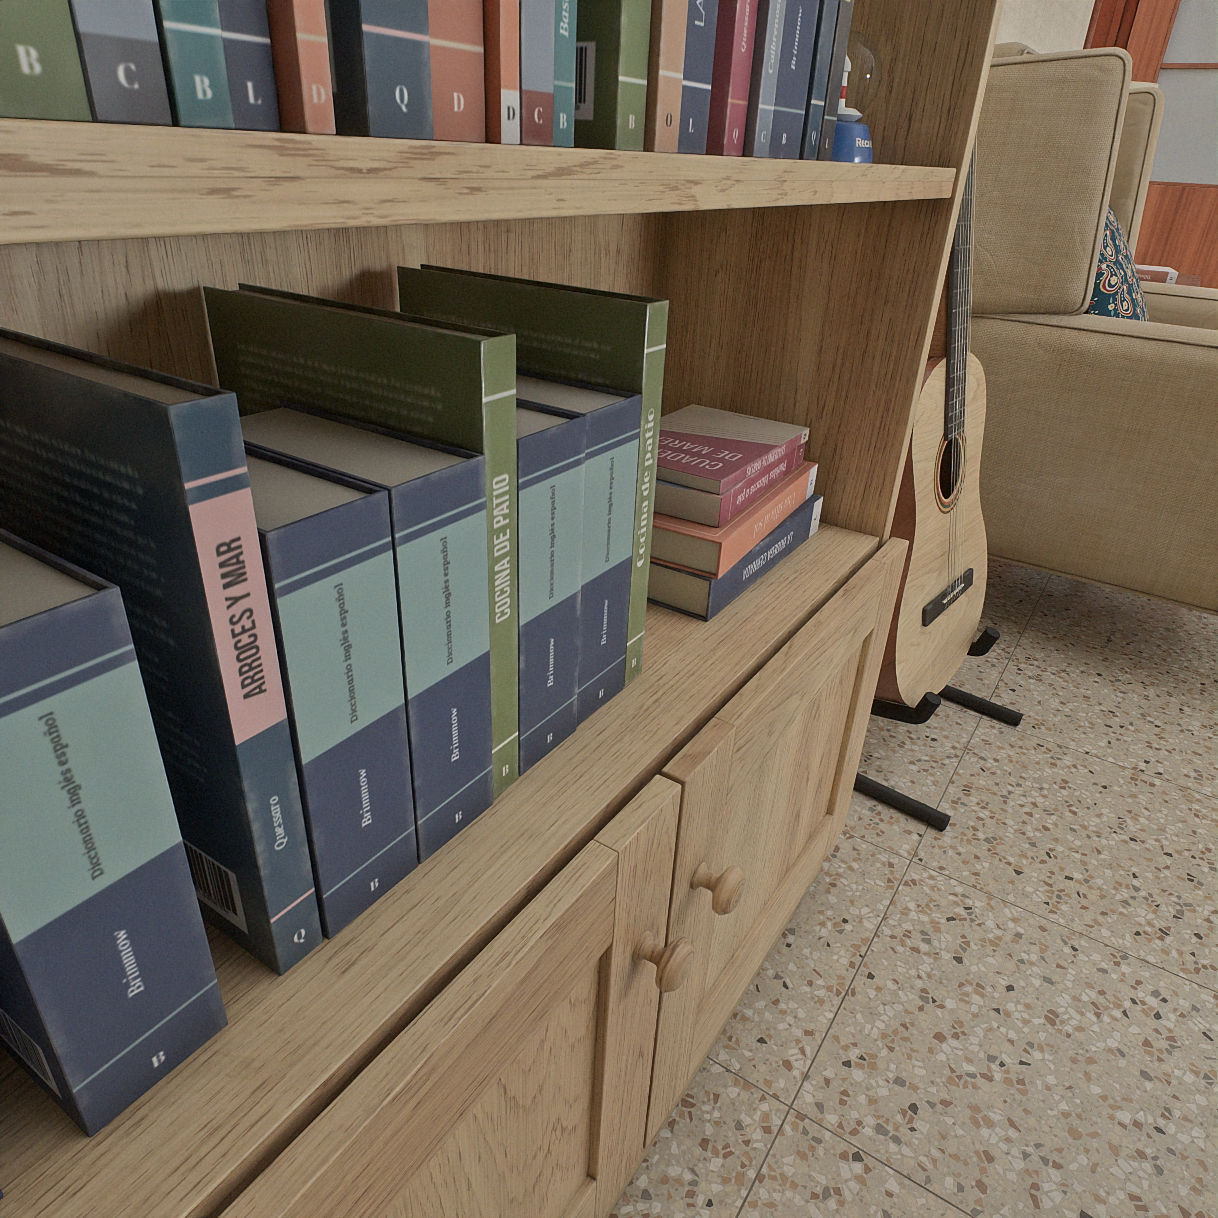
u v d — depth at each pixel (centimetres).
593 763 52.5
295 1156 31.9
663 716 57.3
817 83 56.6
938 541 118.2
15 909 26.7
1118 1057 89.0
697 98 45.8
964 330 112.0
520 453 41.8
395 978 38.4
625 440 50.2
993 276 140.5
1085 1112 83.6
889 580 84.6
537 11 34.2
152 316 46.8
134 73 22.9
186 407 26.7
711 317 87.7
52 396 29.9
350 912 40.8
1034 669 157.5
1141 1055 89.3
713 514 67.9
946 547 121.0
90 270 43.6
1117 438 139.2
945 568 122.0
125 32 22.4
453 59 32.2
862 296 78.9
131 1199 30.0
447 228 62.7
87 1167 30.9
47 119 21.4
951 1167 78.4
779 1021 90.7
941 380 110.1
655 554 69.6
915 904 106.0
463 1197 44.7
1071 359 138.5
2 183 16.7
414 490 36.0
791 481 79.0
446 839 45.8
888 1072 86.3
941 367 109.4
